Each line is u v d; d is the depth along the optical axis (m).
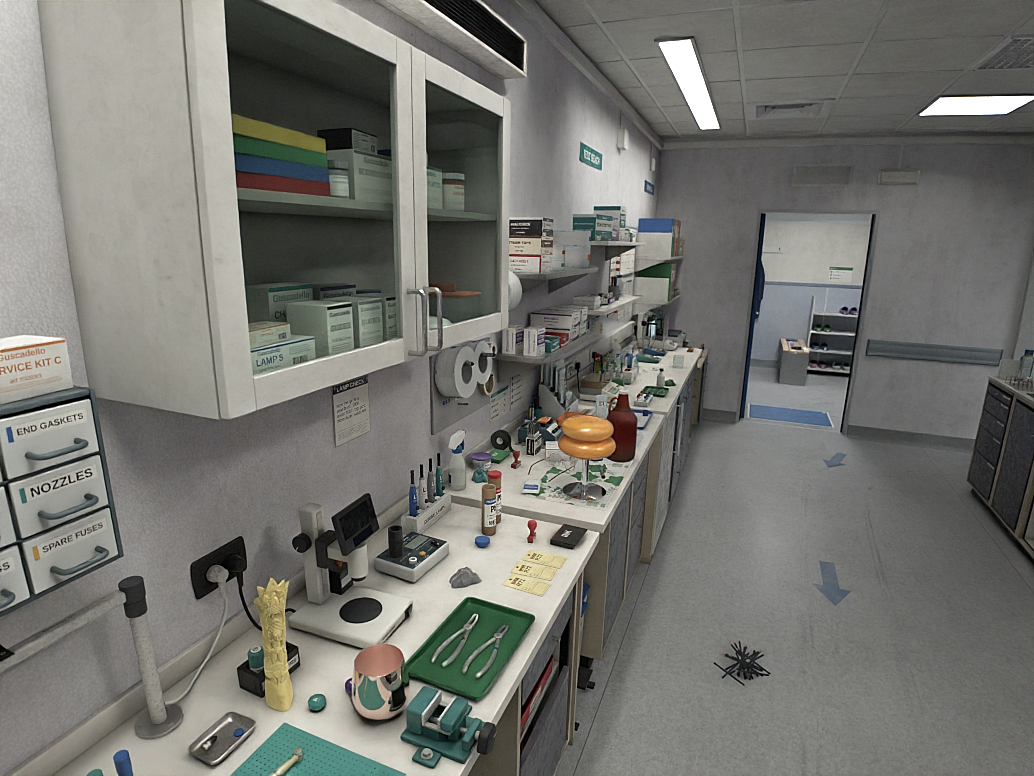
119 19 0.716
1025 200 4.546
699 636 2.633
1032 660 2.424
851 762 1.951
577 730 2.104
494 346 2.274
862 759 1.962
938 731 2.069
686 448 4.507
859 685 2.315
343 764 0.938
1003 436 3.699
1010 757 1.938
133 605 0.930
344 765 0.937
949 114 3.992
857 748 2.009
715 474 4.528
